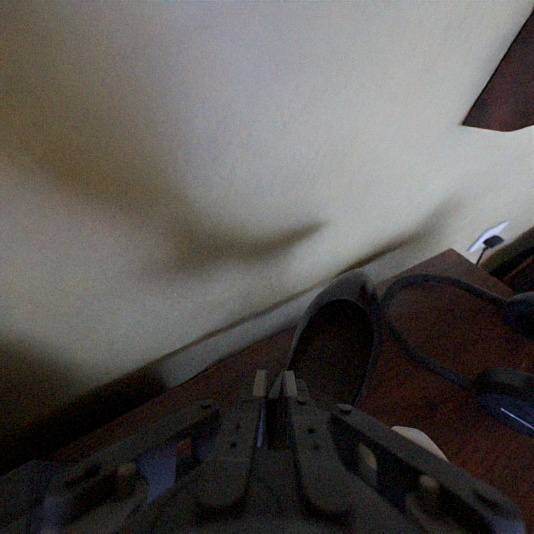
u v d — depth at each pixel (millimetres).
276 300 436
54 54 137
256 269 346
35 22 129
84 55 141
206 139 198
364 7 192
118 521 77
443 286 464
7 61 133
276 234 316
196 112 183
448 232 617
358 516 71
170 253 257
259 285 377
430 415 339
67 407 355
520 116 298
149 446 94
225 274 321
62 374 304
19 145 153
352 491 67
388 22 208
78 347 286
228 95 185
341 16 188
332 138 256
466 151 398
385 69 234
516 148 473
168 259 261
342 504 63
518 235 1009
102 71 148
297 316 530
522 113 296
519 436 331
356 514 71
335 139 259
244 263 325
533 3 268
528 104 291
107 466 85
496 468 311
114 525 76
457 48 258
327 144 258
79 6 131
